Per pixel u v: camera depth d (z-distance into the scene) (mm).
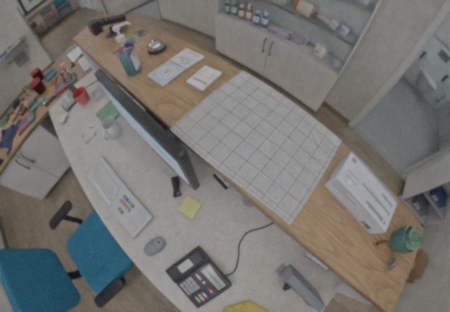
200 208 770
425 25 540
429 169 1130
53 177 1412
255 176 468
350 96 1571
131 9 3049
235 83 592
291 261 679
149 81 604
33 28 2859
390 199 372
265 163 482
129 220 725
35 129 1005
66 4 3260
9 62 1615
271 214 432
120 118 953
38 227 1339
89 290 1160
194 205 765
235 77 604
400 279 329
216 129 521
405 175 1513
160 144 446
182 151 424
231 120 533
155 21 2742
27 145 997
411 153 1707
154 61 650
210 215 759
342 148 503
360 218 400
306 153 494
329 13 1098
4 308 452
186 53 655
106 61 674
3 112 1988
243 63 2044
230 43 1920
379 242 368
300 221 423
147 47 650
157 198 784
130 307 1140
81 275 884
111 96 570
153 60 653
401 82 2311
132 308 1138
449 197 1015
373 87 1291
